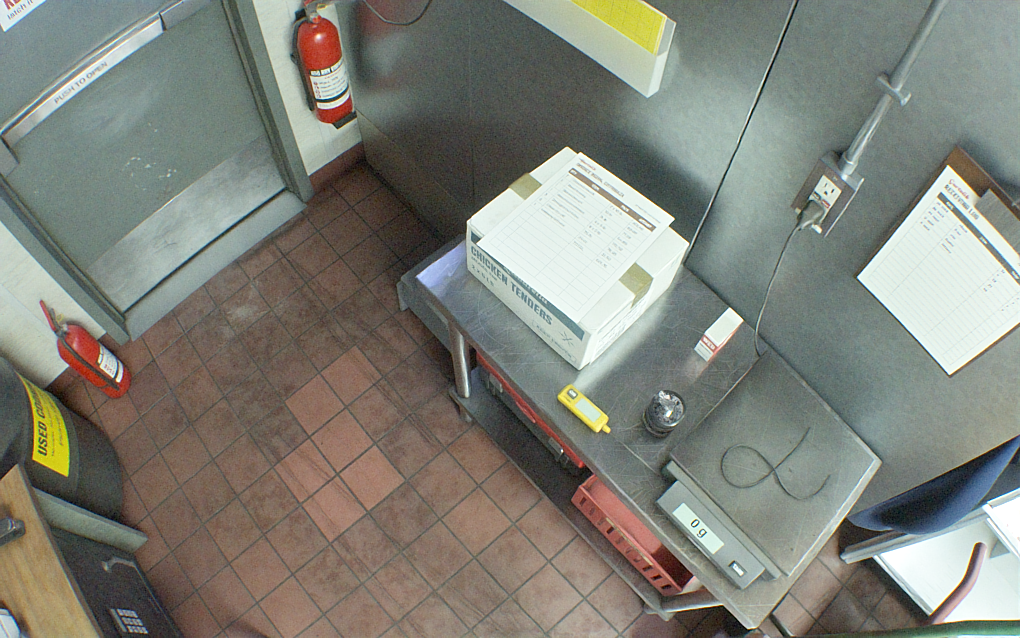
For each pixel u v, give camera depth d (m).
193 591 1.721
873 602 1.764
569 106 1.231
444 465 1.943
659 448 1.101
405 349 2.101
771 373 1.095
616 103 1.115
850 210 0.839
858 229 0.847
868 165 0.761
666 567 1.582
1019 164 0.551
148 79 1.537
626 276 1.058
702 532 1.001
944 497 1.109
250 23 1.563
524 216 1.101
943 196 0.655
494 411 1.761
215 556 1.777
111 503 1.757
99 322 1.895
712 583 1.001
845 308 0.969
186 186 1.959
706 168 1.042
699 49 0.875
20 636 0.901
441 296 1.212
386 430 1.983
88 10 1.212
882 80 0.636
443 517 1.875
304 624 1.710
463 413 1.902
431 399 2.032
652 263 1.072
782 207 0.954
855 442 1.043
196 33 1.552
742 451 1.033
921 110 0.634
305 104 1.977
